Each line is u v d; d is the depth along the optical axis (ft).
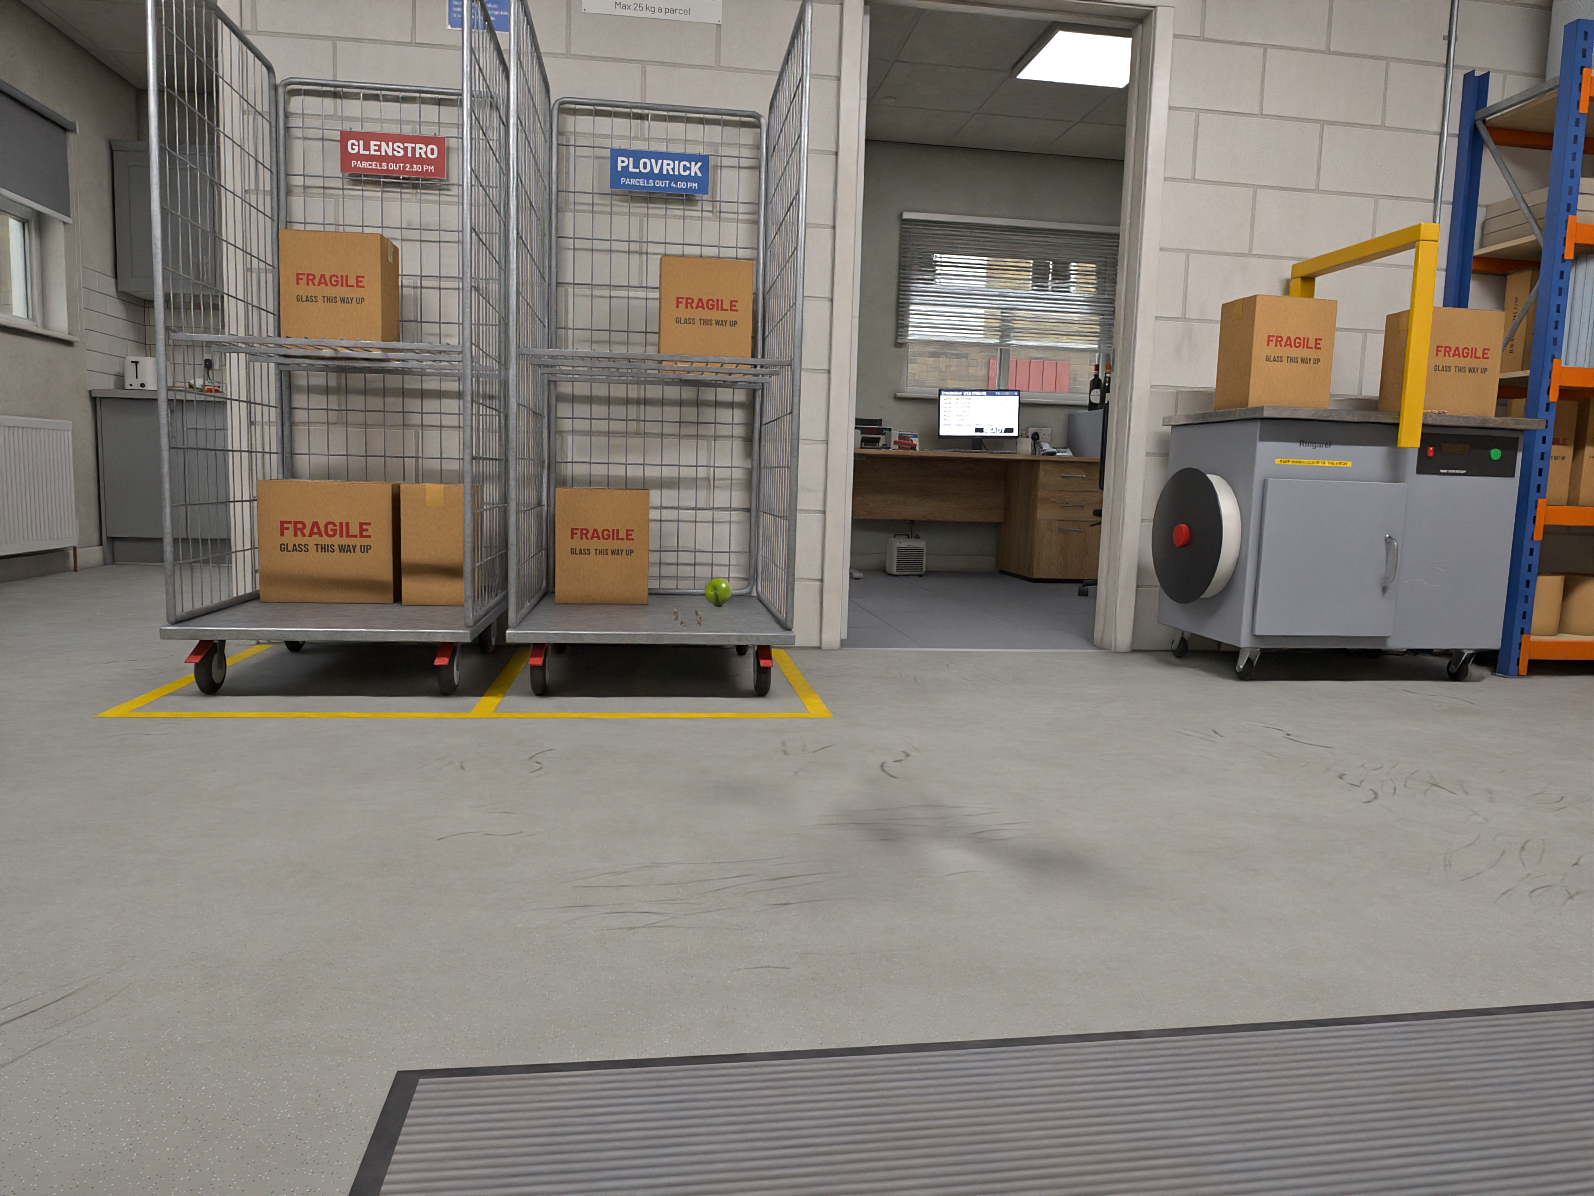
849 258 10.669
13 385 15.058
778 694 8.765
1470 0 11.278
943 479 20.766
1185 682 9.877
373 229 10.069
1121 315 11.426
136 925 4.027
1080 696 9.066
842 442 10.894
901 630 12.761
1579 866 5.168
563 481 10.617
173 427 17.459
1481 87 11.325
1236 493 9.879
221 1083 3.019
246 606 8.948
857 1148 2.791
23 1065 3.065
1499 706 9.164
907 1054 3.262
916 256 20.587
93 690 8.081
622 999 3.596
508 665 9.673
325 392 10.195
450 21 9.918
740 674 9.600
